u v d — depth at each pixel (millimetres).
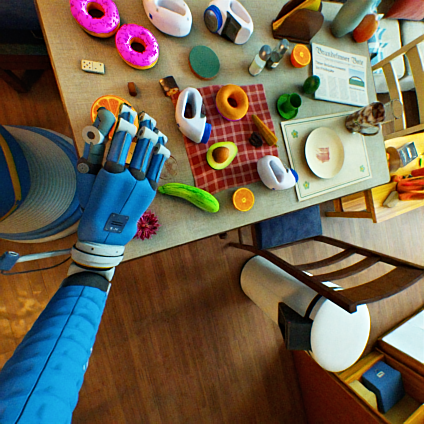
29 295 1005
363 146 757
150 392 1191
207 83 558
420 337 1714
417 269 652
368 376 1633
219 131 568
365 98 752
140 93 499
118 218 337
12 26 679
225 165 528
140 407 1172
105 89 473
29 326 1004
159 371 1209
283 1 646
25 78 1008
